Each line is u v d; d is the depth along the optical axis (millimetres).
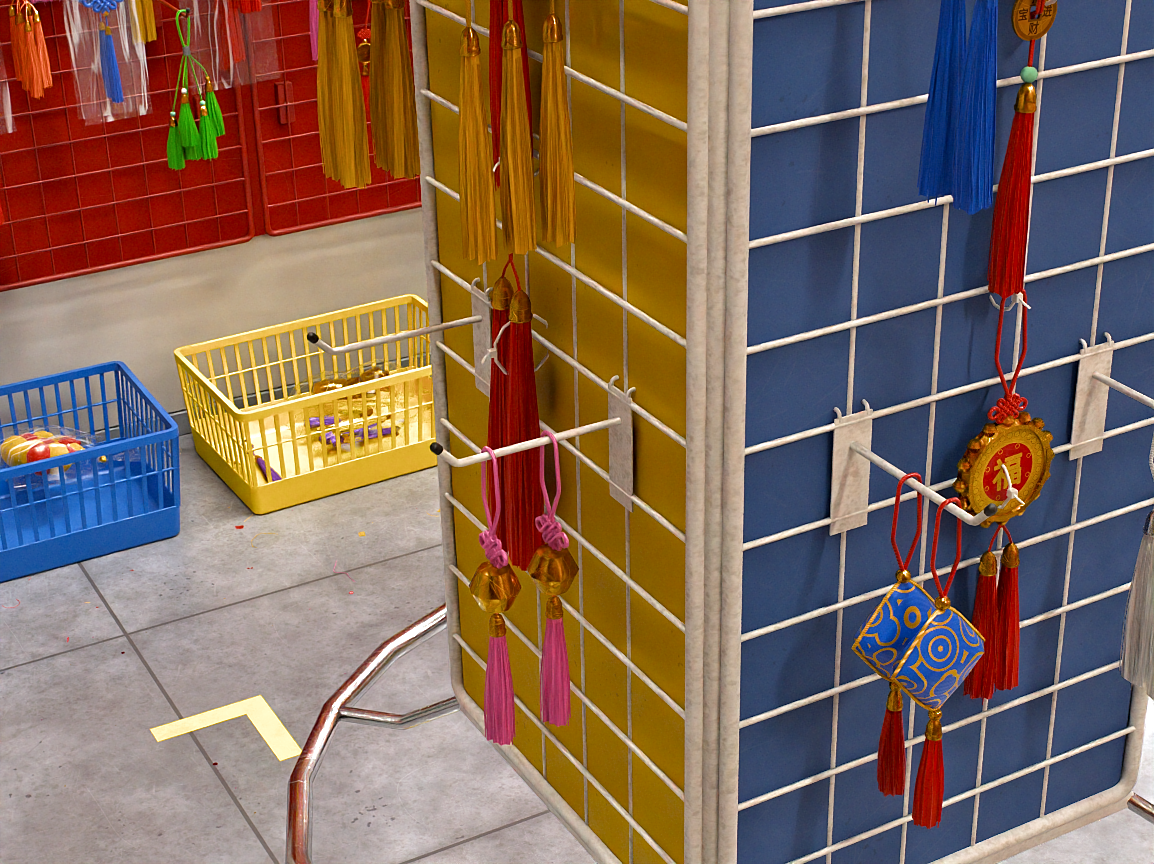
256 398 3030
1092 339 963
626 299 906
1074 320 953
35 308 2796
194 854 2075
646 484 933
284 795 2165
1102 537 1028
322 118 968
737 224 820
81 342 2852
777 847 994
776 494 899
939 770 908
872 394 904
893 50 832
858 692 979
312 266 2991
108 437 2864
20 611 2533
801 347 871
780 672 946
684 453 892
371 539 2685
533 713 1130
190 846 2088
